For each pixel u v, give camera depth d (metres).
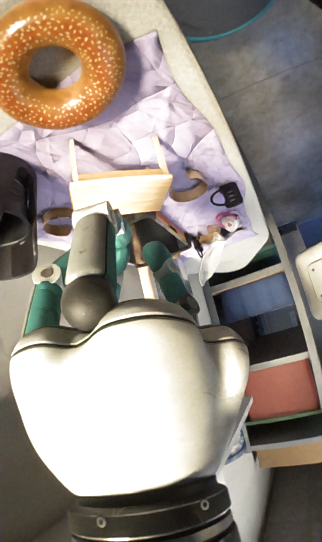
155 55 0.155
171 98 0.202
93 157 0.255
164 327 0.067
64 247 0.460
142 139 0.248
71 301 0.071
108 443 0.057
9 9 0.085
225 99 1.156
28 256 0.249
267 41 0.821
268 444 0.992
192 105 0.215
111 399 0.060
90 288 0.073
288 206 2.834
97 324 0.071
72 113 0.159
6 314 0.349
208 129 0.253
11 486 0.239
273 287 1.161
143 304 0.072
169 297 0.179
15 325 0.358
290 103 1.227
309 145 1.676
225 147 0.291
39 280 0.127
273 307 1.143
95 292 0.073
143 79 0.175
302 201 2.767
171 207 0.416
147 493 0.055
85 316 0.071
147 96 0.194
